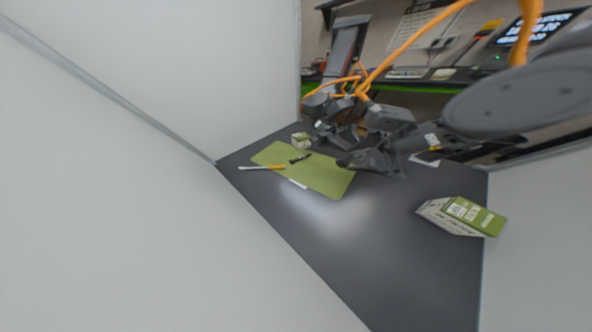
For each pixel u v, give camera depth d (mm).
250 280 92
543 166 267
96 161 83
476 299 195
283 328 77
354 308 202
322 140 296
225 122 454
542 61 71
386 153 196
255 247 145
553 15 658
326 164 452
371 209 317
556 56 68
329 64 306
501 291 186
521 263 191
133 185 89
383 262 239
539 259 182
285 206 348
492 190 312
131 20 212
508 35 757
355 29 270
